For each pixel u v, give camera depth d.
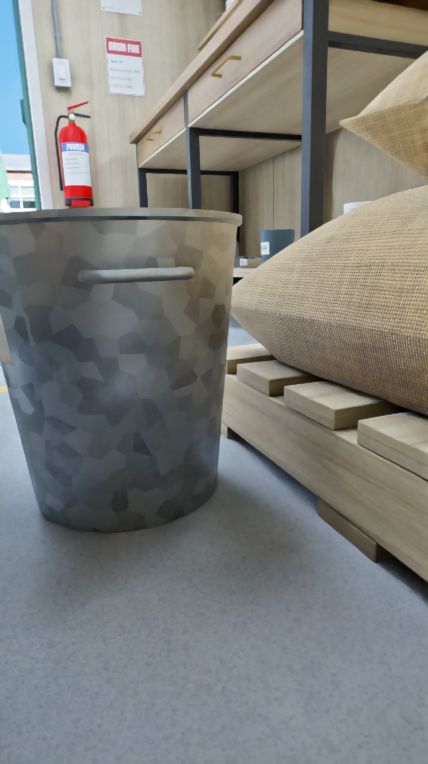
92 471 0.455
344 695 0.296
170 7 2.619
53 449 0.458
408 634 0.341
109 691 0.303
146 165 2.499
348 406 0.456
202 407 0.482
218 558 0.434
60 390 0.430
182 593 0.390
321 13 1.037
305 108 1.097
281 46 1.158
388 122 0.529
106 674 0.316
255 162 2.509
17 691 0.305
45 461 0.470
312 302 0.513
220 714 0.286
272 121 1.757
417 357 0.388
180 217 0.397
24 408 0.461
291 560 0.428
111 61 2.572
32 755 0.265
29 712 0.291
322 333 0.502
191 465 0.491
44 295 0.401
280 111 1.638
